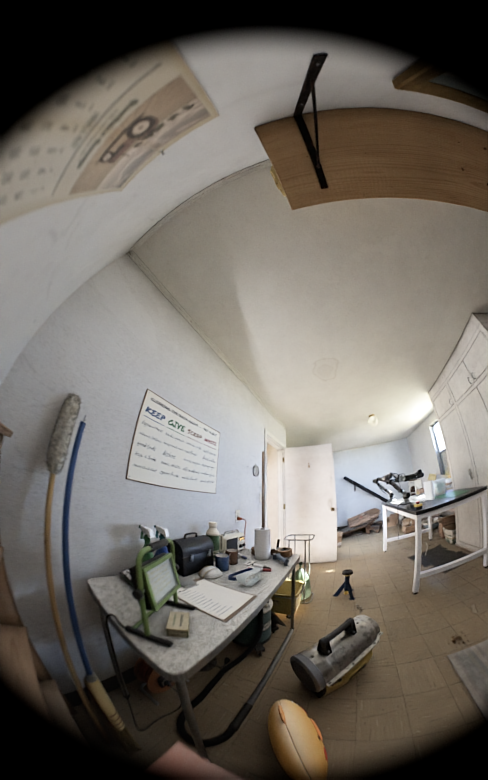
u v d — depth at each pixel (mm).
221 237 705
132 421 735
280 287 1051
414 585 717
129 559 472
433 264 628
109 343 622
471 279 560
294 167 183
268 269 927
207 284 998
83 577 238
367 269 839
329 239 703
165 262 785
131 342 756
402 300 986
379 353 1569
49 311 276
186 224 588
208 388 1419
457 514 1234
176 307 1108
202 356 1394
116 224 239
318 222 613
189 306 1145
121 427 668
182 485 958
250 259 858
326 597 1076
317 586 1337
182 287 987
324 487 2604
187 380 1192
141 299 801
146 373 856
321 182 216
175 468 943
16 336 144
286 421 3107
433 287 787
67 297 358
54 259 123
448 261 550
